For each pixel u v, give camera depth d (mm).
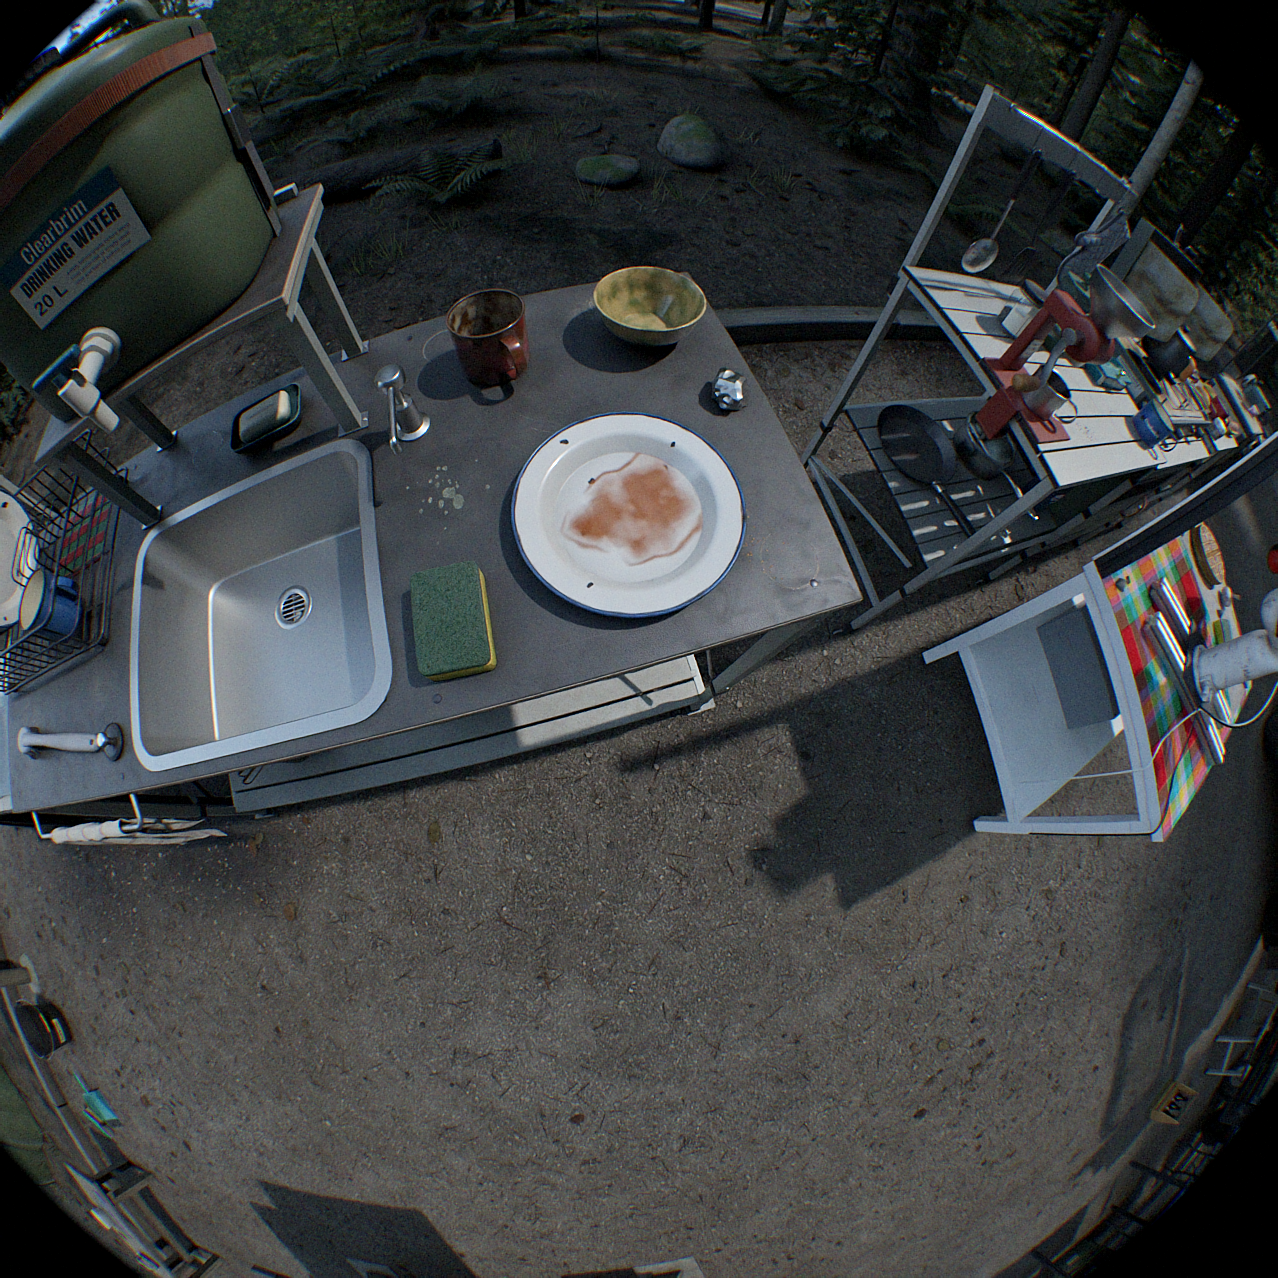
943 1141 815
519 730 1089
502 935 1104
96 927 941
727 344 566
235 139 206
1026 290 553
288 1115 833
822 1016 1033
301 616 600
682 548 478
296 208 355
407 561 472
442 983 1053
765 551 483
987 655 1103
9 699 395
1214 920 913
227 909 1057
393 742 1071
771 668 1320
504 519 487
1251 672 386
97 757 392
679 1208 799
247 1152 722
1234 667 432
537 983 1066
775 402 1584
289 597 613
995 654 1104
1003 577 1425
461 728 1086
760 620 463
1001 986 1015
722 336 570
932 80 1486
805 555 483
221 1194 565
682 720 1277
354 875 1128
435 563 472
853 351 1692
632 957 1096
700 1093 963
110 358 238
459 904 1124
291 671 579
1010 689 1077
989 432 653
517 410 526
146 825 479
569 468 495
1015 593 1410
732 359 558
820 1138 883
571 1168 863
